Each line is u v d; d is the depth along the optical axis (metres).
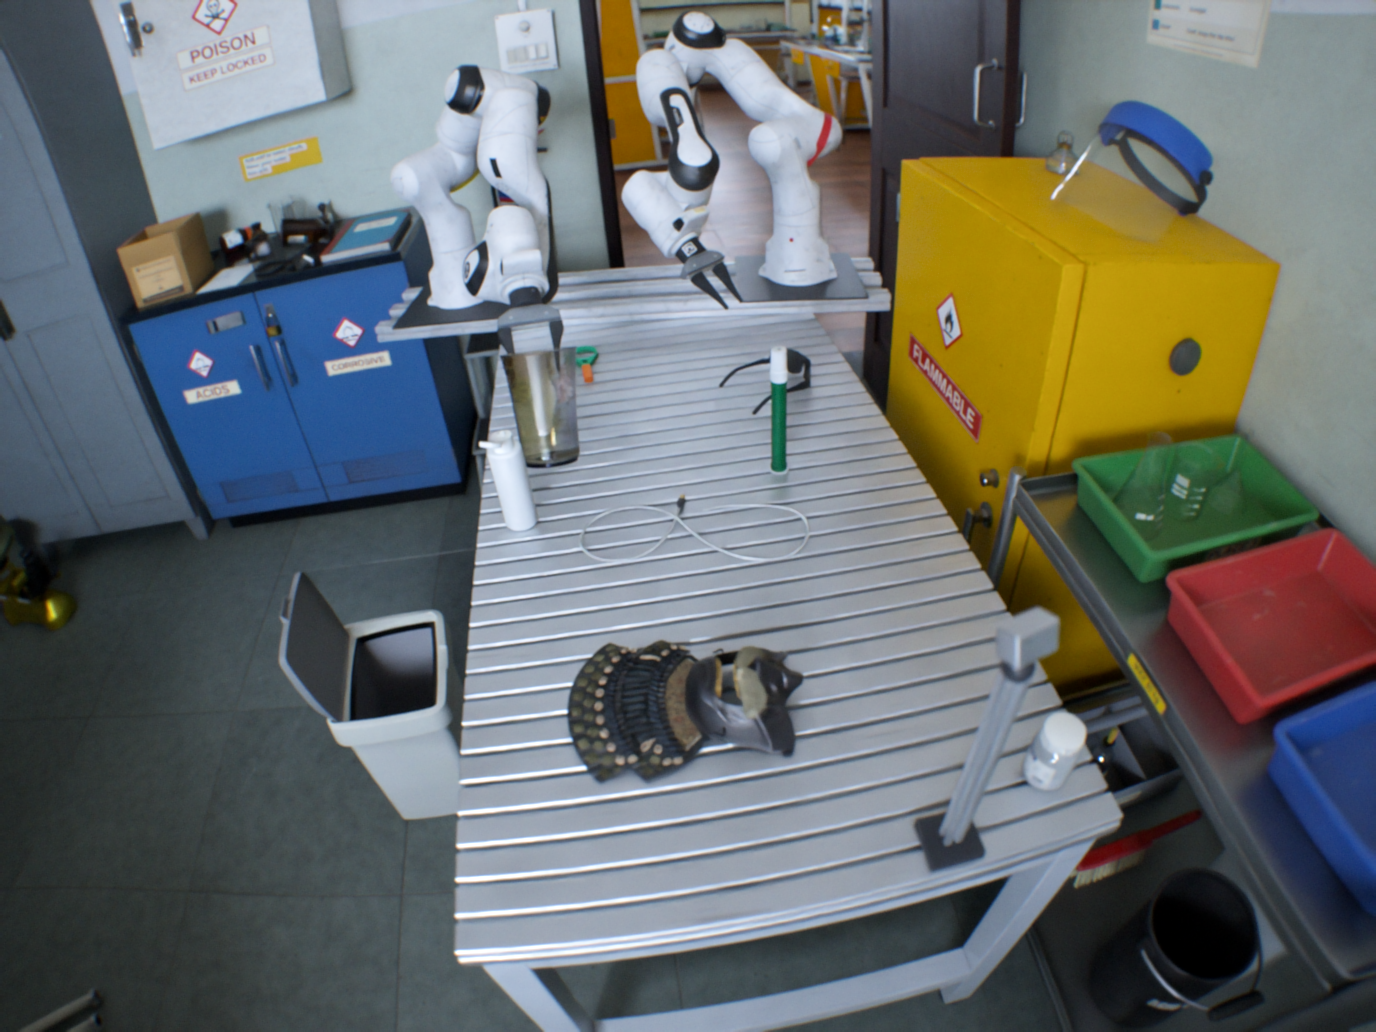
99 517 2.255
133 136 1.958
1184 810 1.196
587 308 1.740
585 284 1.925
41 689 1.852
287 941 1.302
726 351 1.605
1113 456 1.008
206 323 1.934
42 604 2.034
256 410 2.147
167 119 1.738
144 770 1.638
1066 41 1.396
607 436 1.375
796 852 0.732
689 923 0.678
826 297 1.688
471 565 2.231
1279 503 0.941
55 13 1.552
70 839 1.451
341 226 2.213
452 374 2.462
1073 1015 0.940
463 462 2.471
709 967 1.272
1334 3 0.761
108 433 2.079
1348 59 0.760
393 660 1.605
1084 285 0.957
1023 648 0.511
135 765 1.648
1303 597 0.825
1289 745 0.599
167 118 1.736
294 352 2.061
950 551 1.074
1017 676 0.535
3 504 2.147
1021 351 1.098
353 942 1.313
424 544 2.322
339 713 1.361
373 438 2.271
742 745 0.835
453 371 2.483
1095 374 1.048
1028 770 0.756
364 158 2.187
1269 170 0.945
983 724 0.597
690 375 1.532
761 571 1.071
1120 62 1.241
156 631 2.056
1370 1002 0.437
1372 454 0.846
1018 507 1.051
